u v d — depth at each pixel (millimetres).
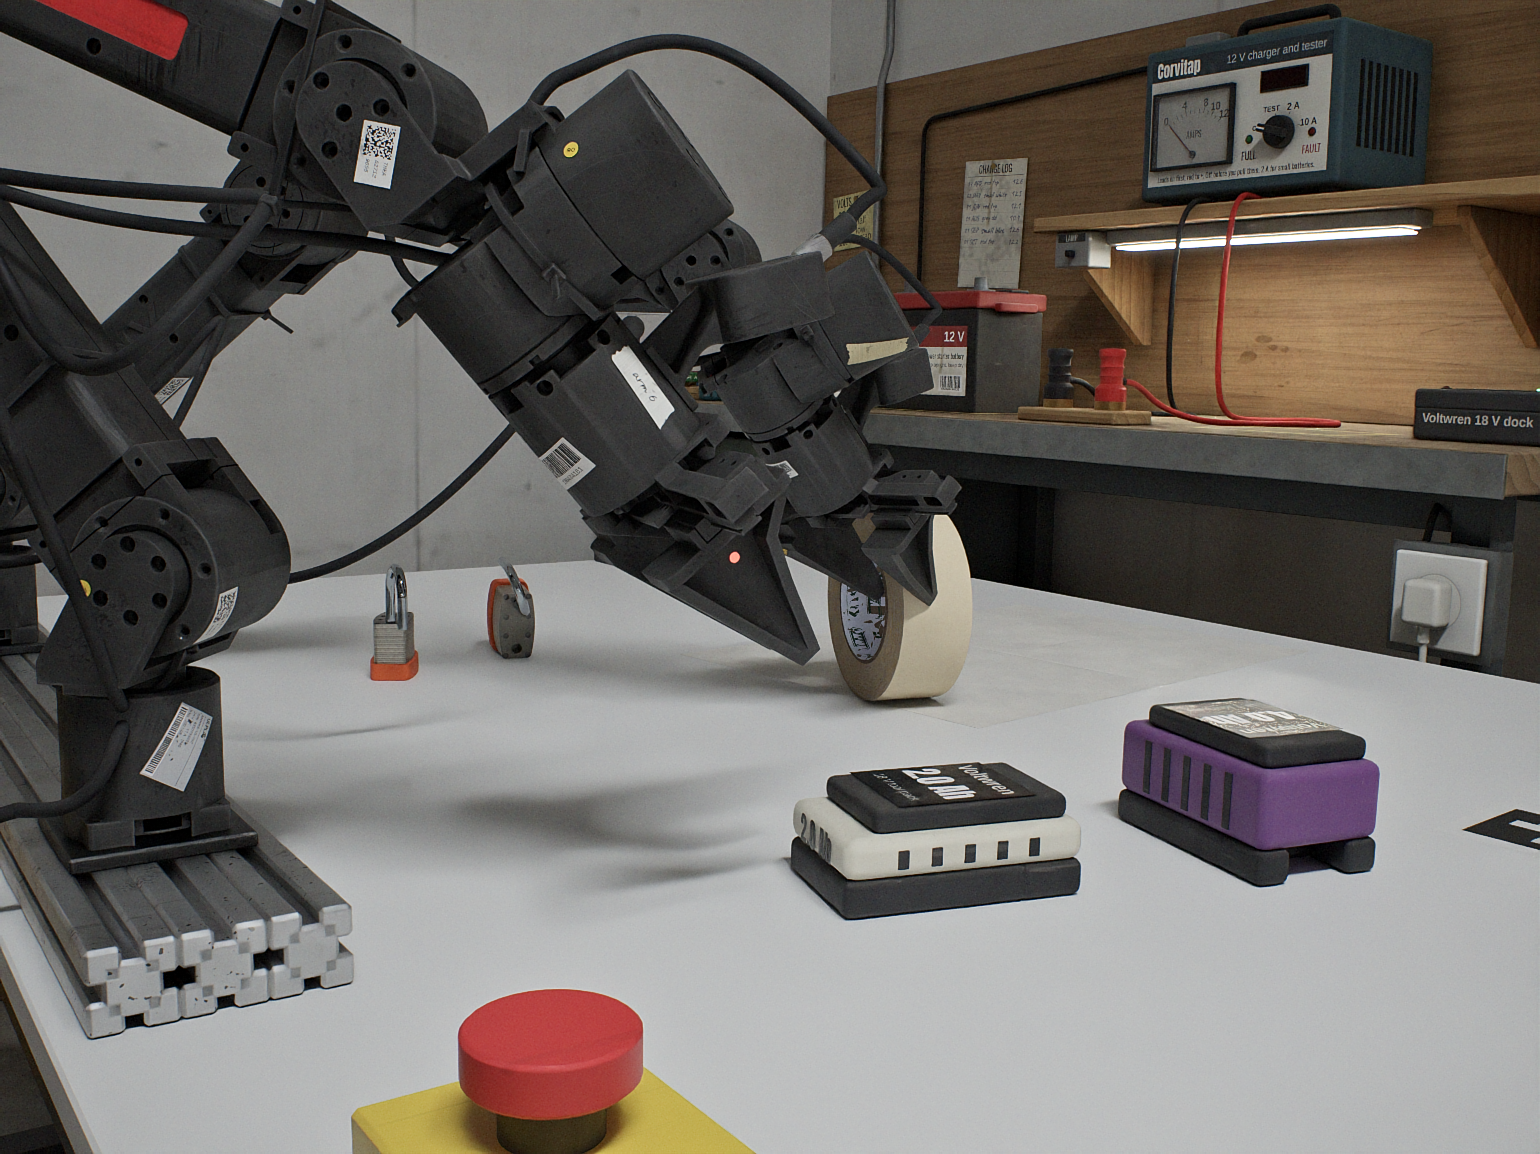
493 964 546
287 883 544
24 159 2052
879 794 622
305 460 2341
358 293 2356
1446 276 1818
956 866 609
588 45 2532
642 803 752
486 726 903
